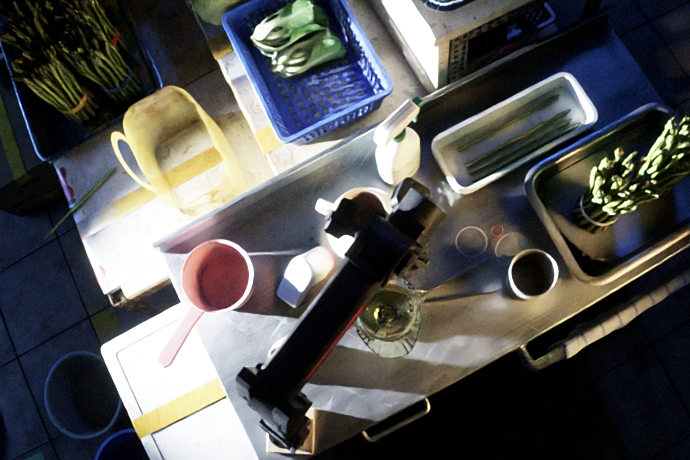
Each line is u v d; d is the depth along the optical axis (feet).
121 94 5.996
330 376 4.361
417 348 4.346
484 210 4.487
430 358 4.325
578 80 4.610
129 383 5.384
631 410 6.526
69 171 6.067
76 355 6.697
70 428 6.625
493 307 4.352
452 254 4.448
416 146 4.169
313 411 4.275
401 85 5.320
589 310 6.777
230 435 5.224
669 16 7.350
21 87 6.195
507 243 4.427
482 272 4.405
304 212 4.600
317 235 4.559
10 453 7.033
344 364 4.369
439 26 4.238
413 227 3.099
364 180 4.606
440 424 6.693
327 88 5.374
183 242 4.640
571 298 4.314
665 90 7.173
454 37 4.309
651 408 6.507
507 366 6.746
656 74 7.221
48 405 6.609
